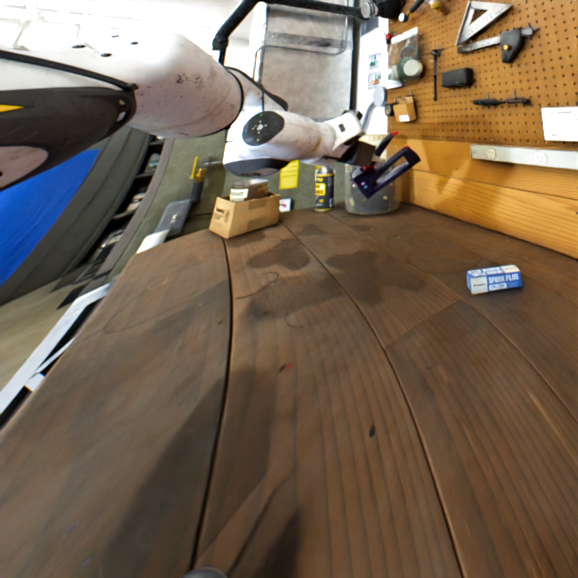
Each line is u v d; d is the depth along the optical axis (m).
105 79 0.282
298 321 0.554
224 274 0.729
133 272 0.853
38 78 0.266
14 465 0.542
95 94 0.271
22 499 0.505
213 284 0.704
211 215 1.284
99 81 0.290
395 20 1.524
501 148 0.876
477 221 0.944
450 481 0.394
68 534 0.459
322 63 1.710
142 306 0.710
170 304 0.685
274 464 0.425
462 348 0.480
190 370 0.540
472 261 0.702
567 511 0.390
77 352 0.664
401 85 1.373
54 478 0.506
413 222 0.986
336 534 0.385
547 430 0.421
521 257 0.716
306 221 1.020
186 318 0.634
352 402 0.443
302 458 0.421
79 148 0.270
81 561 0.439
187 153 1.285
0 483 0.532
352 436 0.422
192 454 0.459
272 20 1.622
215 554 0.402
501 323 0.517
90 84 0.282
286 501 0.406
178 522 0.425
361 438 0.419
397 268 0.680
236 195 0.982
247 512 0.410
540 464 0.404
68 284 3.372
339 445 0.420
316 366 0.484
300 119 0.571
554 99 0.801
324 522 0.391
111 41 0.320
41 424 0.572
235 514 0.412
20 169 0.253
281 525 0.398
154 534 0.427
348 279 0.645
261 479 0.421
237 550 0.398
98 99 0.273
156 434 0.490
